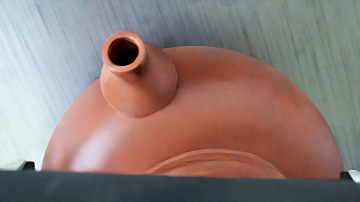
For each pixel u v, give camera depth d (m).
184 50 0.135
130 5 0.162
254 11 0.167
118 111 0.121
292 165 0.125
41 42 0.162
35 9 0.158
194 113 0.120
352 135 0.187
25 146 0.172
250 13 0.167
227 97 0.122
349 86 0.181
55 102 0.168
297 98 0.131
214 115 0.120
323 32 0.173
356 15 0.173
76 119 0.128
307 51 0.174
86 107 0.128
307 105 0.132
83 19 0.161
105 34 0.163
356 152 0.189
